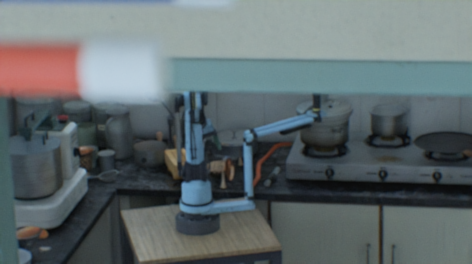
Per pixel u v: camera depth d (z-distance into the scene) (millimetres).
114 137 5611
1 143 2192
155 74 490
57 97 5737
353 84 1964
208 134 5228
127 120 5616
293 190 5215
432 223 5119
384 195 5126
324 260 5254
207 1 634
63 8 2019
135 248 4755
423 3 1911
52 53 498
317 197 5164
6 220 2225
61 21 2027
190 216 4862
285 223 5237
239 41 1982
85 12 2015
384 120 5350
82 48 497
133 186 5328
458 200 5057
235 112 5772
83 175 5196
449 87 1937
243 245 4742
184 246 4755
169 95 5806
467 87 1932
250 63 1985
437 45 1926
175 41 2001
